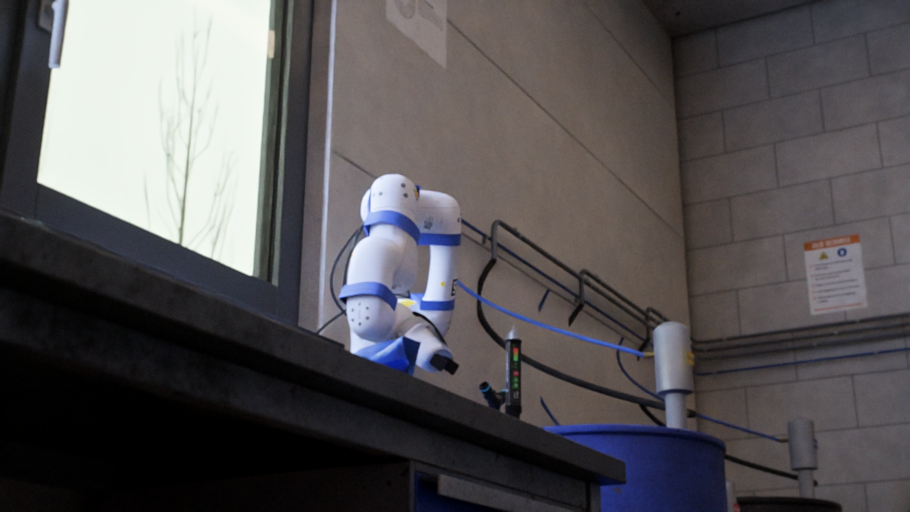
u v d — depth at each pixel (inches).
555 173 145.31
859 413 168.08
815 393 171.89
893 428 165.27
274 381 50.01
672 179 188.90
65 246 38.51
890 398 166.66
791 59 189.61
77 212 76.04
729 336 180.71
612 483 78.97
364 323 72.72
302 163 99.66
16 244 36.73
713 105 193.84
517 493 68.55
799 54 189.20
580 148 154.42
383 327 73.00
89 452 67.15
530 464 70.72
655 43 193.02
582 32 162.52
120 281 40.46
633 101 177.62
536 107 143.38
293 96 100.12
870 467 165.18
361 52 108.31
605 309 152.84
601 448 92.23
